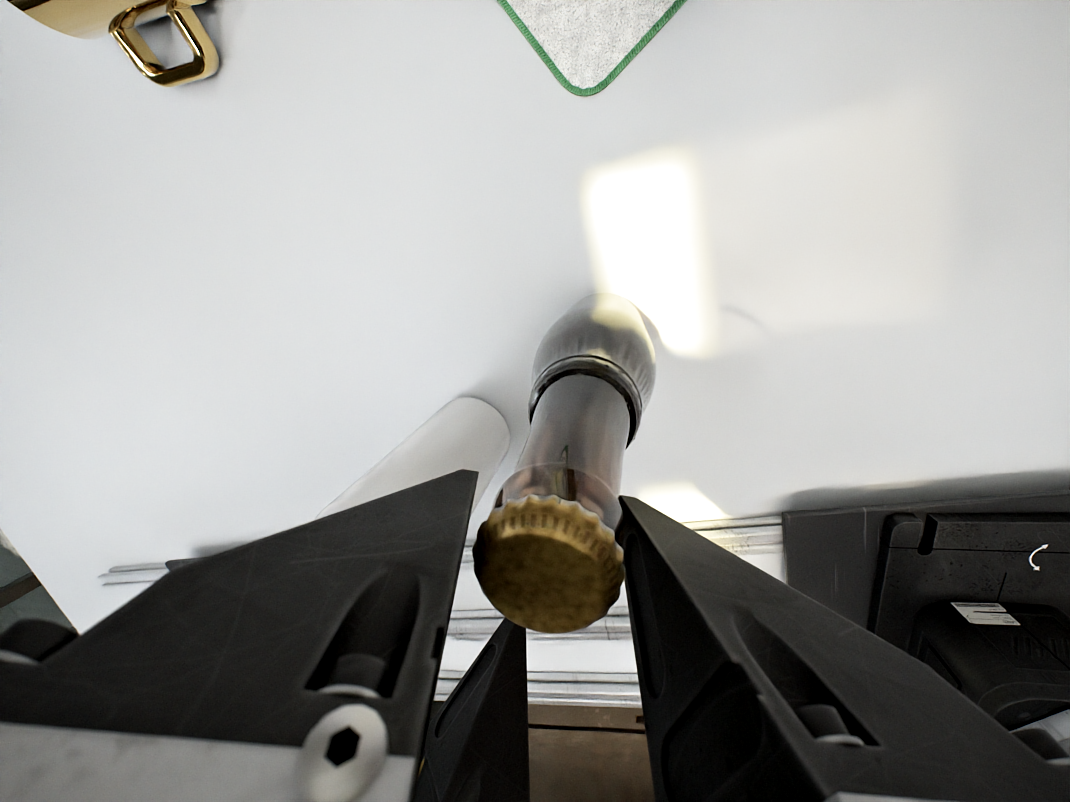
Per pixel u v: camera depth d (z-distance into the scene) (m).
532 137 0.254
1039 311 0.235
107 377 0.392
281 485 0.397
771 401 0.281
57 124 0.312
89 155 0.316
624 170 0.250
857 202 0.234
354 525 0.061
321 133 0.277
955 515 0.255
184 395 0.382
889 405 0.268
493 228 0.277
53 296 0.371
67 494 0.467
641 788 1.024
